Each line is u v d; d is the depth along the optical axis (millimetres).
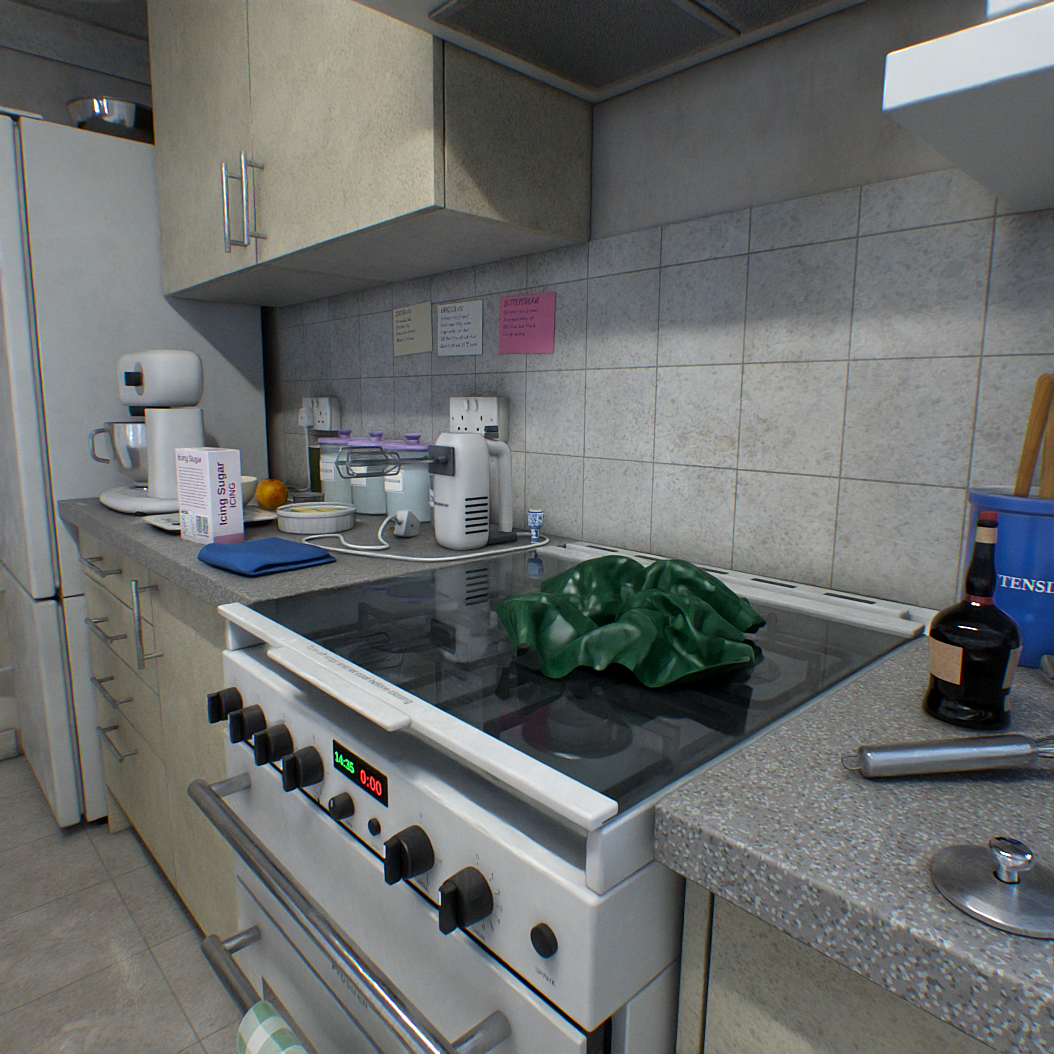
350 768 633
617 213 1151
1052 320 742
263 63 1308
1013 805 435
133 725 1573
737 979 455
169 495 1528
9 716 2290
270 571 1004
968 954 315
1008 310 770
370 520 1478
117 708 1673
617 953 448
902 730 537
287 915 773
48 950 1486
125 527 1371
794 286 943
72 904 1628
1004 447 787
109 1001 1362
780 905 381
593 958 432
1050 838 400
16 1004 1347
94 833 1902
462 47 973
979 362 796
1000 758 457
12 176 1607
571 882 442
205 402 1966
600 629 645
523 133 1070
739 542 1045
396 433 1675
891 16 827
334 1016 711
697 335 1059
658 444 1132
